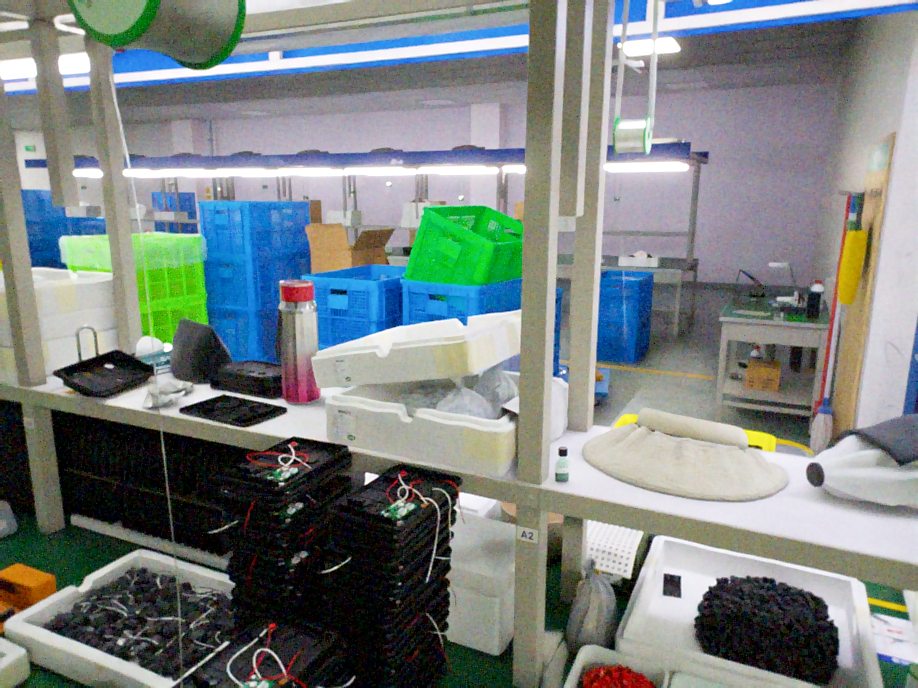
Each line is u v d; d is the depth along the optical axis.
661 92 11.023
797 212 10.678
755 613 1.207
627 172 11.669
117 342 1.779
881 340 2.879
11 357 1.547
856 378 3.064
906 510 0.954
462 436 1.068
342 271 3.897
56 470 1.610
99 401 1.433
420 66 8.803
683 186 11.322
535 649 1.083
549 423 1.030
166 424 1.348
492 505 1.555
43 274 1.895
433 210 3.394
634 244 11.847
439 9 1.356
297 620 0.937
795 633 1.151
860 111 4.853
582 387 1.238
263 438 1.242
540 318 0.971
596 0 1.102
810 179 10.519
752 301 5.168
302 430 1.258
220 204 4.700
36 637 1.158
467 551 1.239
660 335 7.646
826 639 1.147
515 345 1.258
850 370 3.347
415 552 0.973
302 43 1.516
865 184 3.678
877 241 2.920
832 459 0.981
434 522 0.993
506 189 8.972
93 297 1.710
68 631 1.206
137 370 1.592
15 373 1.558
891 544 0.861
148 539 1.537
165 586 1.307
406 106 12.723
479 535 1.297
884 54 3.715
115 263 1.717
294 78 9.783
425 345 1.146
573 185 1.044
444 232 3.269
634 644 1.099
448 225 3.251
